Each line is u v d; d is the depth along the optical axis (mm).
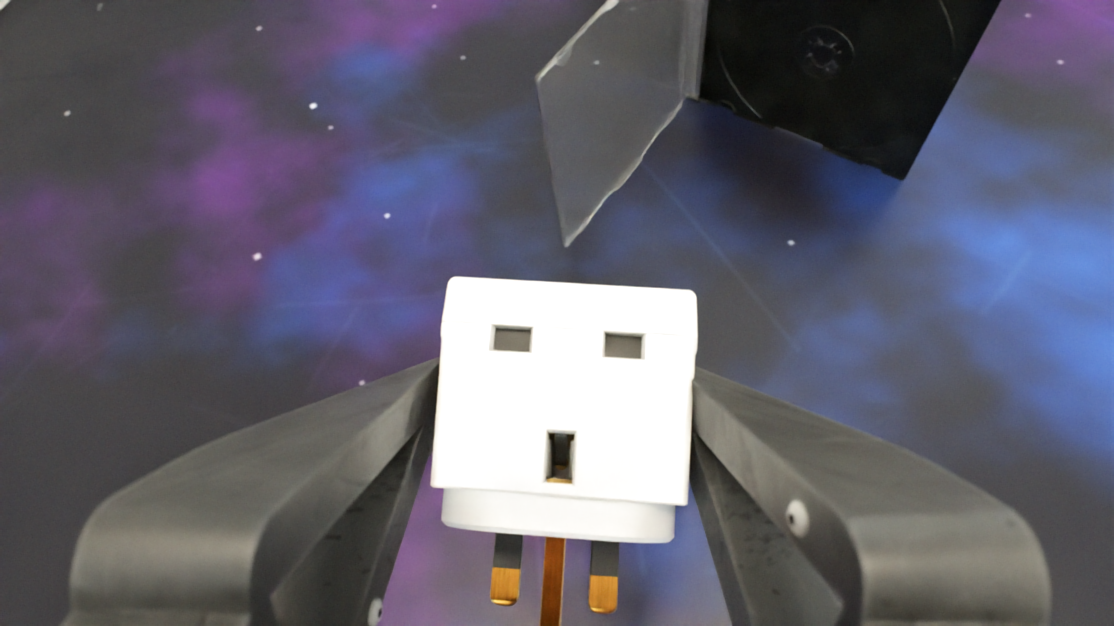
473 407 126
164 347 386
